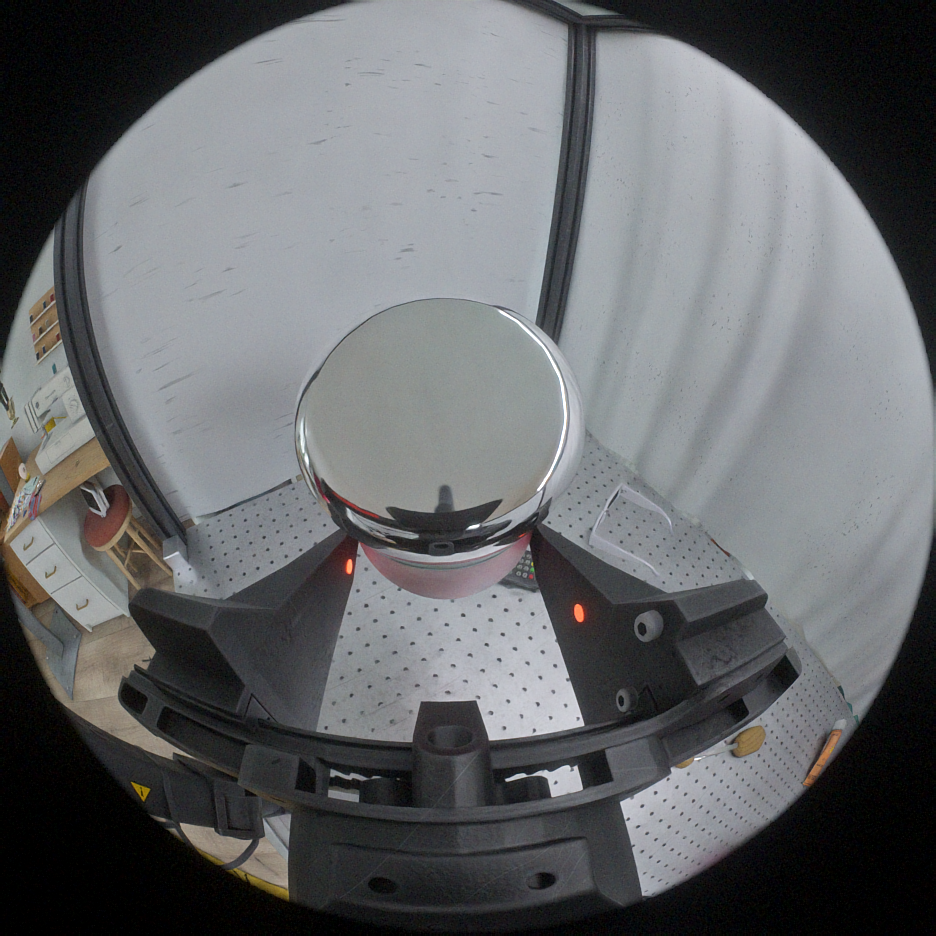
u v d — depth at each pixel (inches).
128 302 8.93
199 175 7.44
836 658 9.62
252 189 9.99
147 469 13.87
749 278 12.62
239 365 15.53
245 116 6.43
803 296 10.01
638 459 25.50
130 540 44.80
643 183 14.88
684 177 12.17
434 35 6.44
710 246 13.78
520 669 14.53
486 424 2.11
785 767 5.67
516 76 10.82
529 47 8.54
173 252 9.34
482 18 5.37
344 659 14.13
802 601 13.93
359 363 2.23
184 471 16.43
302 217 12.81
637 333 21.05
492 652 15.17
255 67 3.81
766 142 5.36
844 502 10.52
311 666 3.04
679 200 13.50
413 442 2.05
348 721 11.79
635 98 10.31
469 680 14.02
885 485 7.23
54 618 20.90
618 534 20.95
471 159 14.86
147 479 13.77
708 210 12.48
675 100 8.01
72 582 21.93
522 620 16.53
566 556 3.75
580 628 3.34
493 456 2.04
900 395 4.95
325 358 2.24
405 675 13.95
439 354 2.27
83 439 23.09
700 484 20.78
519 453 2.05
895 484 6.25
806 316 10.32
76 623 25.23
